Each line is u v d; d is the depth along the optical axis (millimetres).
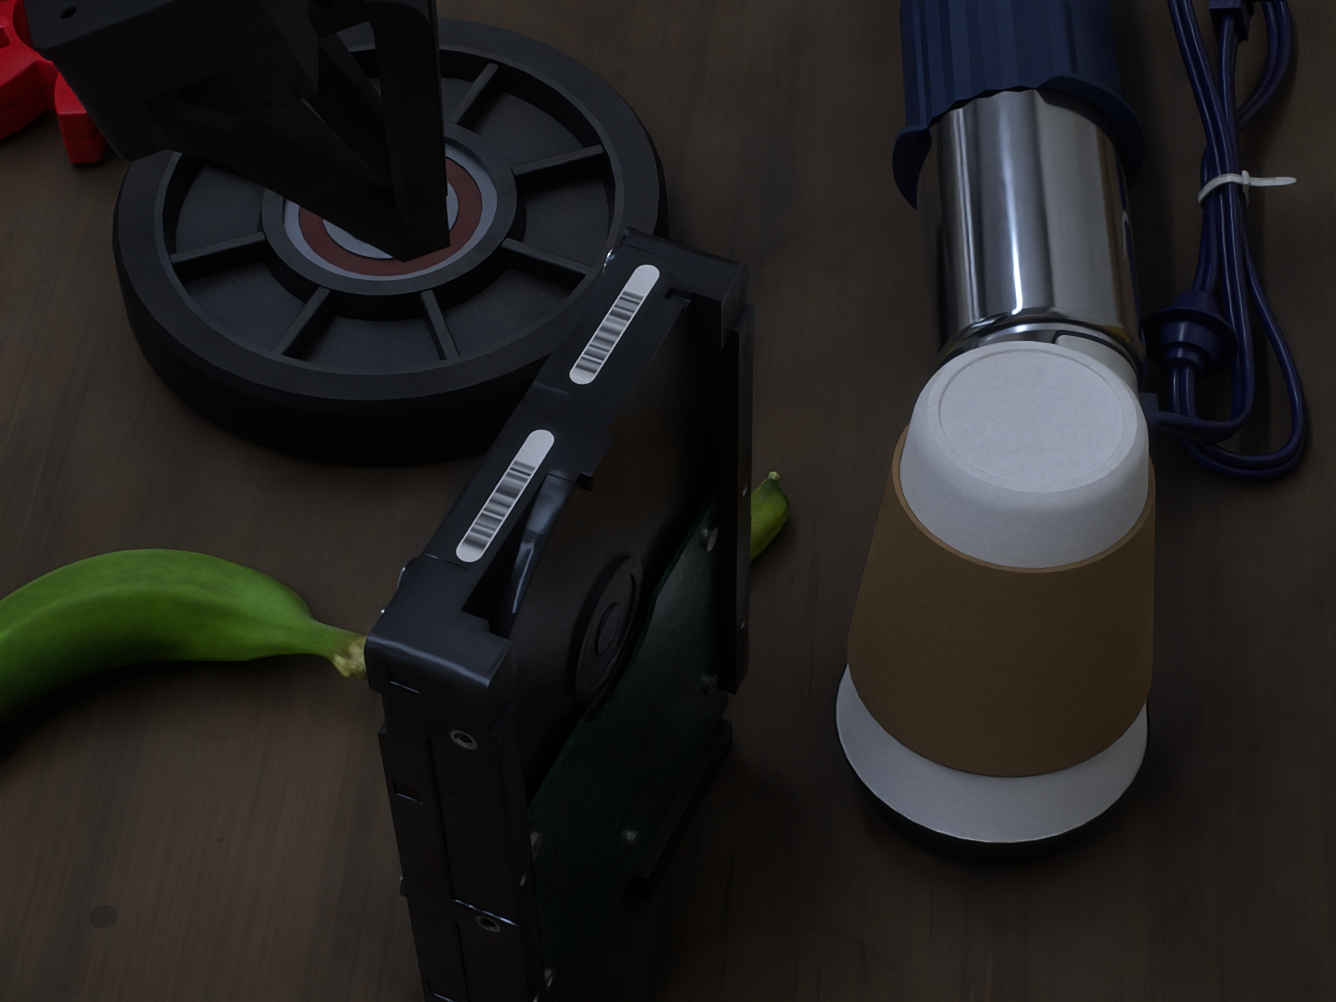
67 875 578
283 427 637
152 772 593
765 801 587
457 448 641
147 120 420
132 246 659
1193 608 616
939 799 557
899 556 526
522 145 690
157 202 669
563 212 675
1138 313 622
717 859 578
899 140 658
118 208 666
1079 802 559
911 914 569
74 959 565
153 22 407
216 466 646
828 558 627
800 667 608
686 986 559
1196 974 559
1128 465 505
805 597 620
